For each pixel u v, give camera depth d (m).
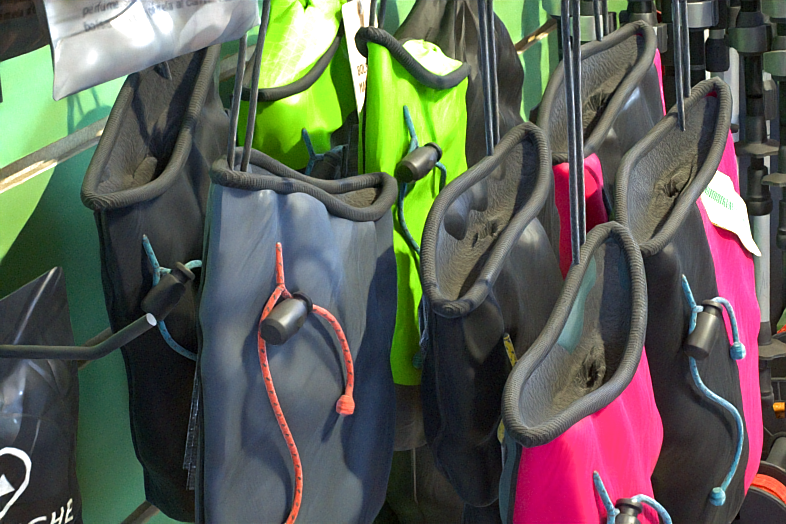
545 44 1.670
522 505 0.724
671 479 0.925
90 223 0.940
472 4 1.264
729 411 0.929
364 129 0.929
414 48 0.973
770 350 1.765
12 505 0.727
